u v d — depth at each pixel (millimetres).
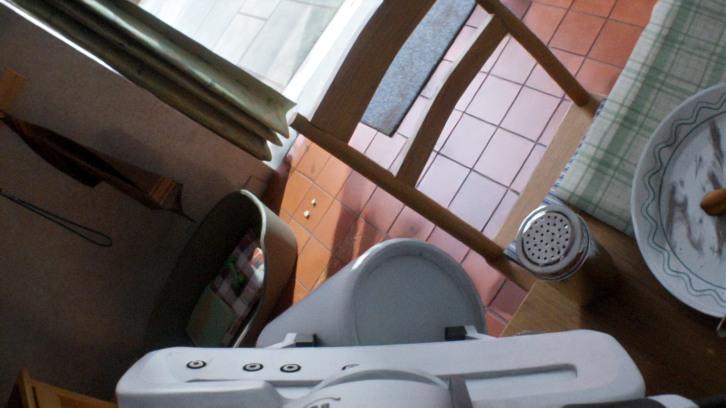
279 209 2272
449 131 1858
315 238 2069
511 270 992
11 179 1748
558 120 1598
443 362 212
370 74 858
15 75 1618
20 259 1864
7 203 1766
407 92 2055
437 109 912
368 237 1899
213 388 170
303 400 133
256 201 2030
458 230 956
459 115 1857
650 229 546
